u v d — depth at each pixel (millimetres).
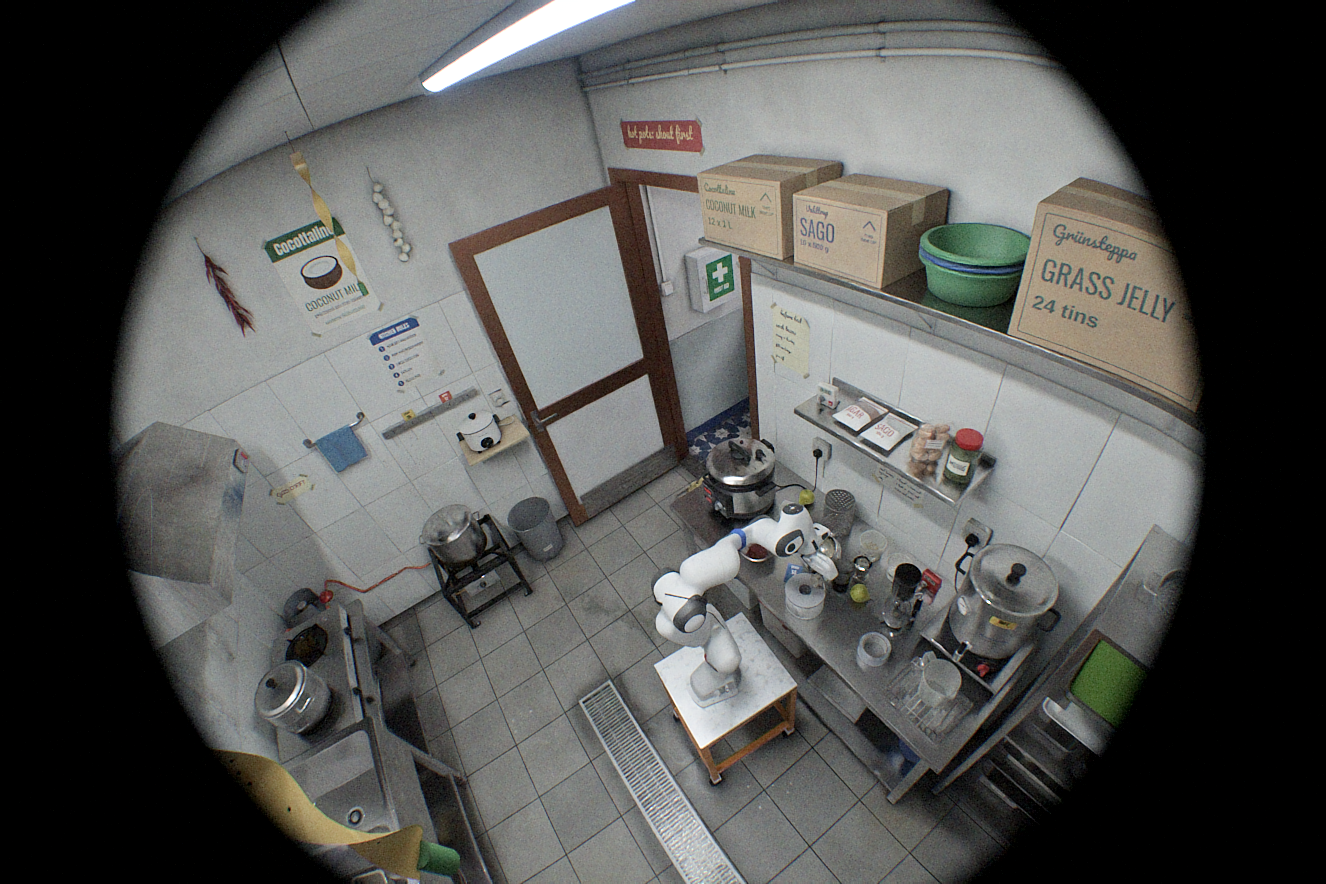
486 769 2274
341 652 2087
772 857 1802
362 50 523
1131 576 925
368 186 1962
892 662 1597
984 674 1385
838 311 1635
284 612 2421
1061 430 1148
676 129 1864
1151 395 705
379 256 2124
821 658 1673
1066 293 773
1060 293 782
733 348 3712
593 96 2232
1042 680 1358
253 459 2183
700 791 2059
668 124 1888
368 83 891
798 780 2018
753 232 1408
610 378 2981
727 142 1675
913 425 1549
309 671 1833
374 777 1756
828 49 1173
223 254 1752
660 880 1803
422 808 1629
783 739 2168
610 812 2048
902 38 1000
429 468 2765
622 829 1985
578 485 3269
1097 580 1219
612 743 2345
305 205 1856
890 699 1489
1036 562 1244
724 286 3190
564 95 2223
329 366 2210
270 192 1755
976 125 978
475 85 1995
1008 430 1289
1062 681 1083
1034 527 1349
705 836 1915
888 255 1090
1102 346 760
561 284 2533
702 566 1380
